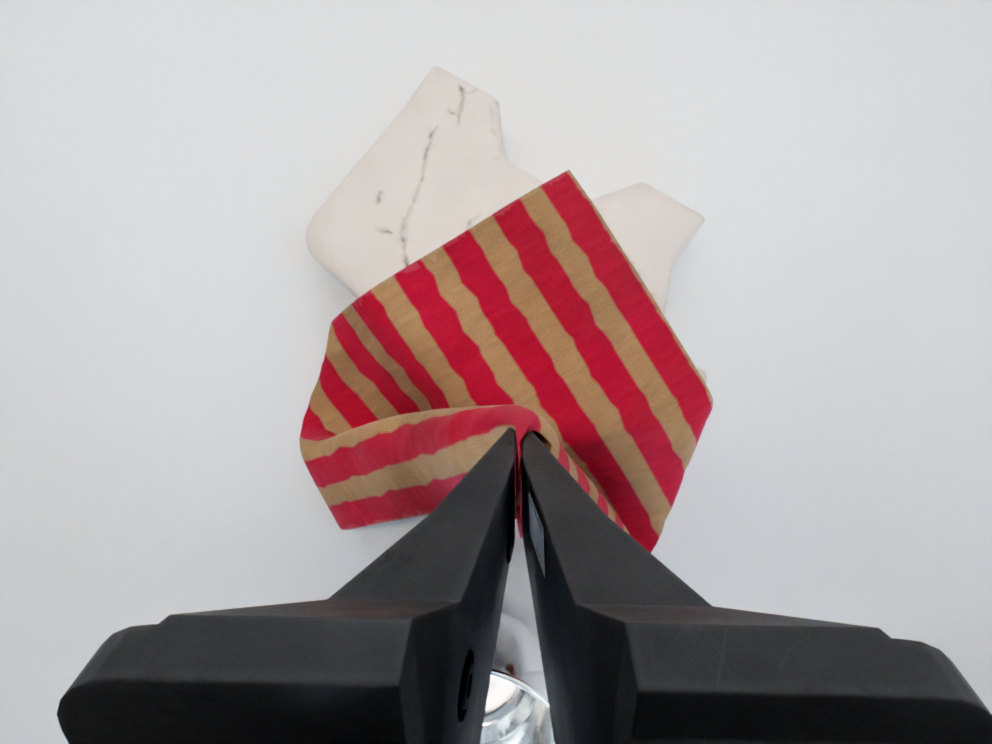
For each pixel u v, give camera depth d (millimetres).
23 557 228
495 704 223
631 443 194
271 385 224
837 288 218
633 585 72
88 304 224
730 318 219
